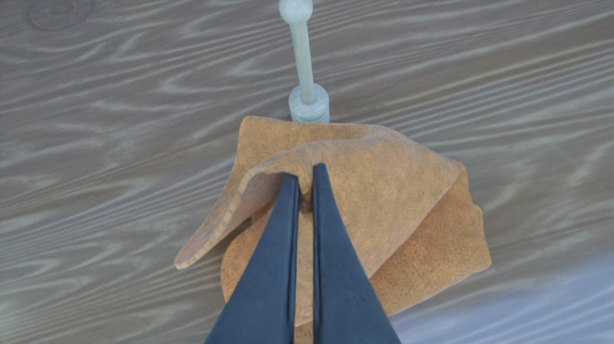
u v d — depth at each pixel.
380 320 0.125
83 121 0.301
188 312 0.265
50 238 0.281
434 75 0.297
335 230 0.156
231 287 0.263
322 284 0.137
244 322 0.124
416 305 0.259
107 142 0.296
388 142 0.237
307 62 0.227
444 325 0.255
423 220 0.260
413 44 0.304
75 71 0.312
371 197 0.219
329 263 0.143
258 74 0.304
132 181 0.288
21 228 0.284
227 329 0.122
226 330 0.122
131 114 0.301
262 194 0.214
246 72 0.305
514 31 0.302
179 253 0.247
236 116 0.296
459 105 0.290
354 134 0.262
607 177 0.273
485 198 0.273
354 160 0.216
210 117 0.297
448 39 0.303
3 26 0.325
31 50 0.318
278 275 0.139
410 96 0.294
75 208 0.285
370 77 0.299
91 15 0.323
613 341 0.248
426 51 0.302
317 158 0.200
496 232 0.267
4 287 0.274
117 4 0.325
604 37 0.297
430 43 0.303
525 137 0.282
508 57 0.297
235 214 0.199
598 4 0.304
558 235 0.265
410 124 0.288
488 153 0.281
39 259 0.278
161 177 0.288
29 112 0.305
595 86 0.289
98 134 0.298
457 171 0.258
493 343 0.251
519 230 0.267
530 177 0.275
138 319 0.265
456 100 0.291
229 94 0.301
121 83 0.307
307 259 0.210
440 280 0.247
